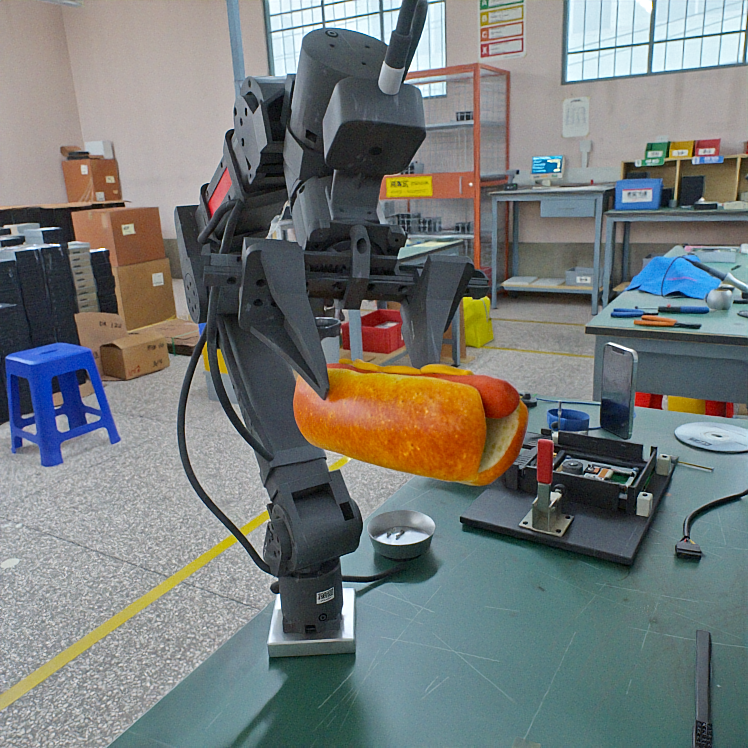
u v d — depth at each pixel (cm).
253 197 53.4
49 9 794.0
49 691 165.0
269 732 54.5
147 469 288.7
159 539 232.1
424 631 65.4
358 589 72.5
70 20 804.5
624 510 83.0
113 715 156.6
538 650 62.1
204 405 366.0
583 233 575.1
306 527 58.2
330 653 62.7
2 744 150.0
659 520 83.1
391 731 54.0
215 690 59.3
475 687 58.1
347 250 39.6
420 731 53.9
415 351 38.4
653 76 516.8
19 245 403.2
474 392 27.7
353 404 32.0
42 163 807.0
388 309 437.6
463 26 577.5
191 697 58.6
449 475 28.4
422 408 28.7
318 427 34.4
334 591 63.3
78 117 841.3
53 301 390.0
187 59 733.8
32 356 300.0
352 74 37.6
